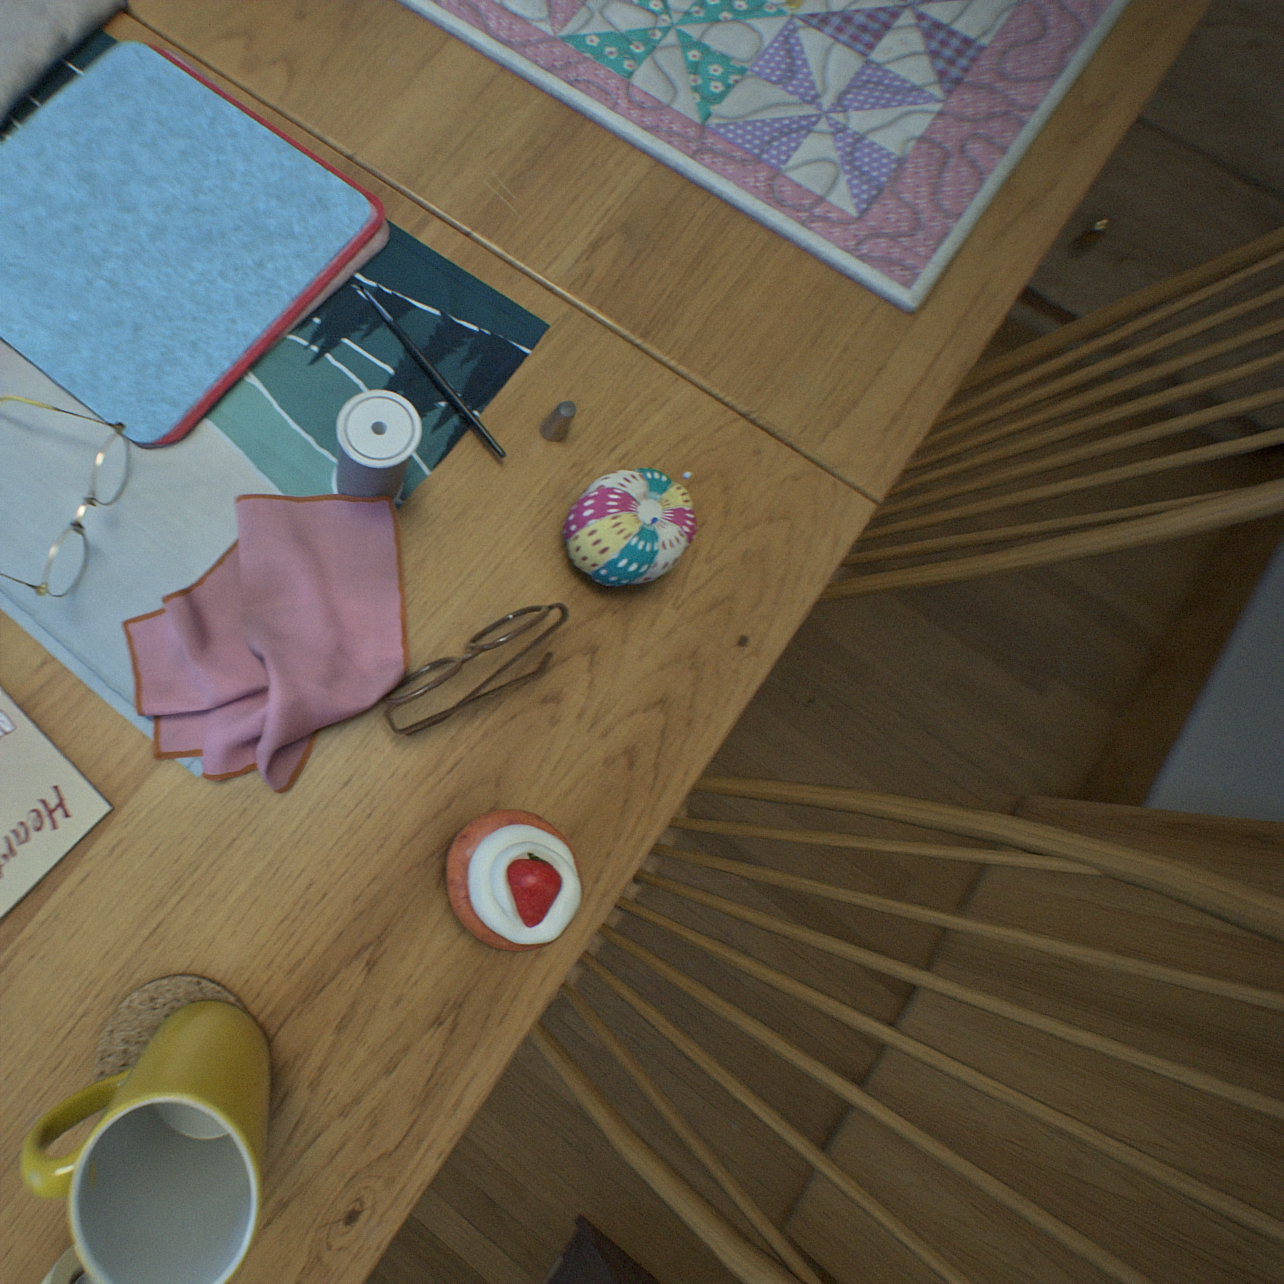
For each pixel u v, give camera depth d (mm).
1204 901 285
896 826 1069
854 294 390
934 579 536
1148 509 424
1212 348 459
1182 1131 715
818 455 370
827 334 385
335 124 414
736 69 418
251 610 344
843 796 470
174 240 386
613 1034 497
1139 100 419
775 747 1094
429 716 317
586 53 420
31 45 403
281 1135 303
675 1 428
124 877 325
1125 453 1200
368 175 407
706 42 422
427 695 343
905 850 414
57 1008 313
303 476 366
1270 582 1056
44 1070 308
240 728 305
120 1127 254
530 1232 956
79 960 317
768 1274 313
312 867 326
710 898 510
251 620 335
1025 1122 819
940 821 403
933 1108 902
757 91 414
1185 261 1036
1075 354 567
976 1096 873
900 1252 833
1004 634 1133
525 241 397
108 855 327
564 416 350
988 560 496
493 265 394
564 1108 988
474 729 339
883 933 1037
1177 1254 666
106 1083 278
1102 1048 282
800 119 410
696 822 584
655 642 349
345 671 329
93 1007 313
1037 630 1134
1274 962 741
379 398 306
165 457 368
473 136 413
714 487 366
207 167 397
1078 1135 270
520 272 394
